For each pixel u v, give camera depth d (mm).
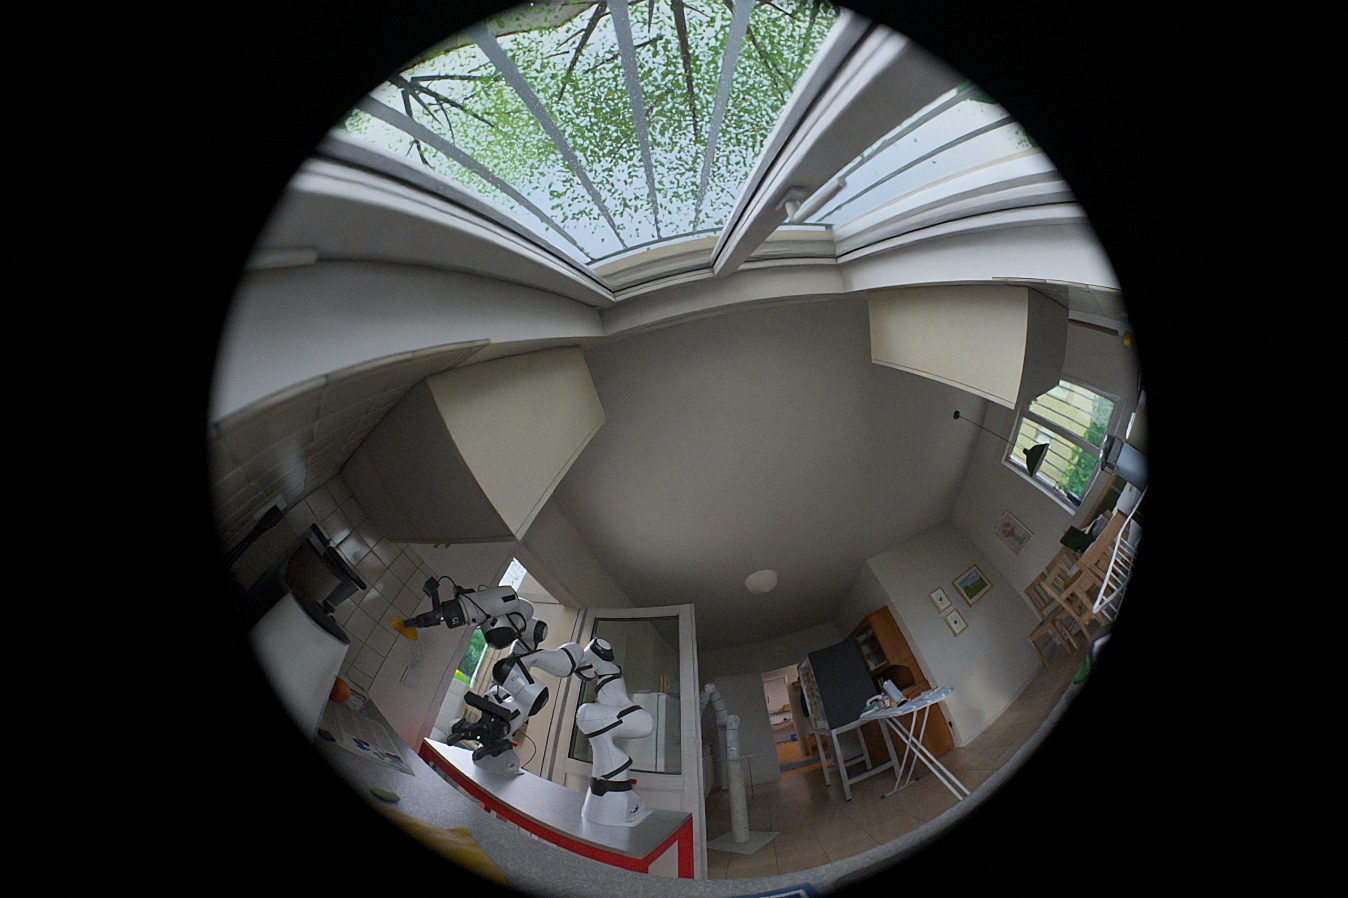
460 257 154
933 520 2190
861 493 1843
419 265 132
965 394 1343
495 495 347
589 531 1982
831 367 1339
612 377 1383
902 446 1617
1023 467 951
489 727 205
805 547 2149
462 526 369
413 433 270
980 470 1588
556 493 1787
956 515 2024
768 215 273
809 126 79
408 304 132
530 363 520
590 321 736
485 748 146
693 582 2359
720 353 1324
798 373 1368
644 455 1630
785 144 120
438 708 309
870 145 77
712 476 1714
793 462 1669
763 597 2605
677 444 1594
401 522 392
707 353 1324
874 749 826
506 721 228
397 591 436
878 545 2277
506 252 199
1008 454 1169
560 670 542
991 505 1391
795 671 3699
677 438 1574
